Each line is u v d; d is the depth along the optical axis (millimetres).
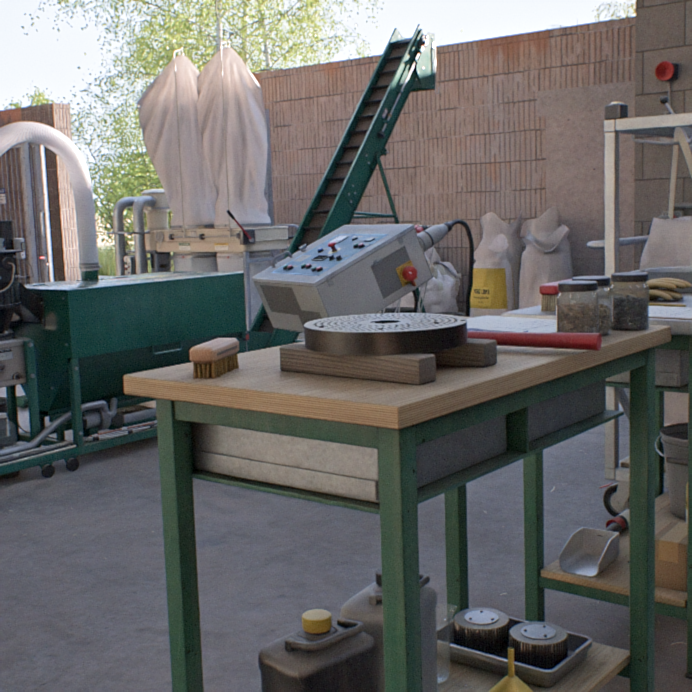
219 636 2768
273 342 5934
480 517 3739
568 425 1945
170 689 2470
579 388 1972
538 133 8734
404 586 1393
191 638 1705
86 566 3360
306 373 1612
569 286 1822
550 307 2589
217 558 3392
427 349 1518
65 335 4622
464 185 9246
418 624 1424
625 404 3658
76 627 2863
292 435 1491
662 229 3452
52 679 2547
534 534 2651
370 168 6564
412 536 1400
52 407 4780
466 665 2123
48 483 4430
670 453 3026
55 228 13039
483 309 8416
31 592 3144
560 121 8590
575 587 2602
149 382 1620
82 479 4477
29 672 2591
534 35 8647
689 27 5890
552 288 2573
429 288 8869
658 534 2541
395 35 7009
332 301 4284
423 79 6948
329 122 10109
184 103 9246
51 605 3033
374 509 1458
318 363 1589
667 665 2510
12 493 4289
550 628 2121
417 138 9496
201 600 3029
